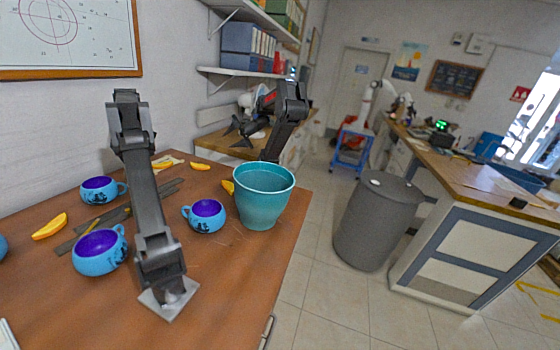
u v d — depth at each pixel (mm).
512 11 2753
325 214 2174
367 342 1089
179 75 966
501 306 1352
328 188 2696
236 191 542
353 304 1298
